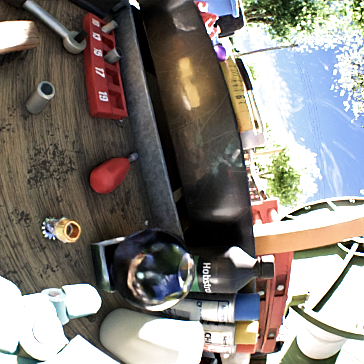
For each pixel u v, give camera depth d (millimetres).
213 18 330
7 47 68
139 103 288
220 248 243
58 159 163
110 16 255
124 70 284
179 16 227
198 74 248
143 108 287
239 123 386
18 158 117
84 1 163
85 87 206
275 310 388
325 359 849
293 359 1160
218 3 396
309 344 1116
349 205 1646
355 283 649
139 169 313
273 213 519
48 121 152
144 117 290
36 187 134
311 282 923
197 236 317
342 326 411
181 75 259
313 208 2041
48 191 147
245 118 376
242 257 219
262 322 422
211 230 302
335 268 907
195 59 242
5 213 98
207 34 222
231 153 259
